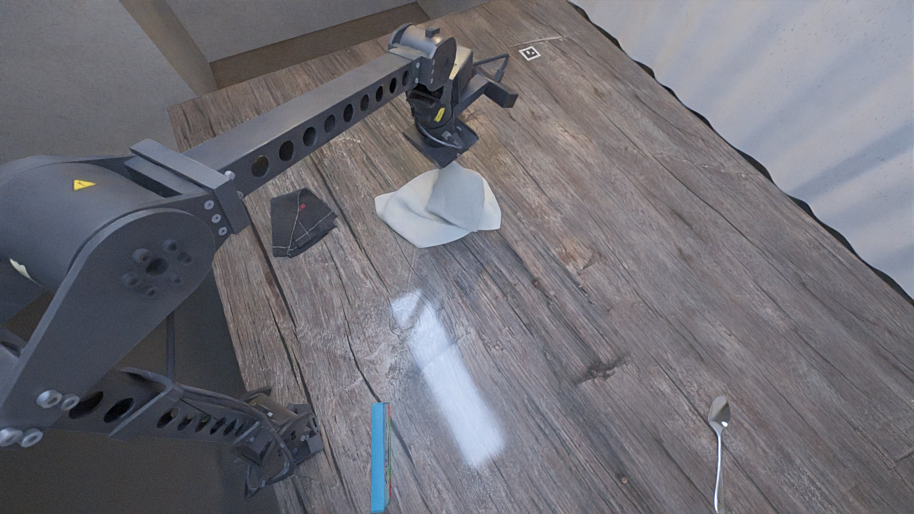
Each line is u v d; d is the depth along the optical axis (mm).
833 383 659
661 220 807
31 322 1480
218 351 1443
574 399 639
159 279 193
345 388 640
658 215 813
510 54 1049
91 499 1220
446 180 686
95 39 1267
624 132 923
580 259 761
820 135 754
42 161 181
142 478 1250
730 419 629
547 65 1031
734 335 695
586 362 667
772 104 793
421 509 564
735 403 641
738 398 645
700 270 755
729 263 763
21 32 1164
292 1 2131
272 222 763
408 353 668
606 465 595
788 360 676
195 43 2068
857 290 742
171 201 186
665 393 646
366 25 2371
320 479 579
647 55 1019
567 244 776
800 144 796
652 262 761
